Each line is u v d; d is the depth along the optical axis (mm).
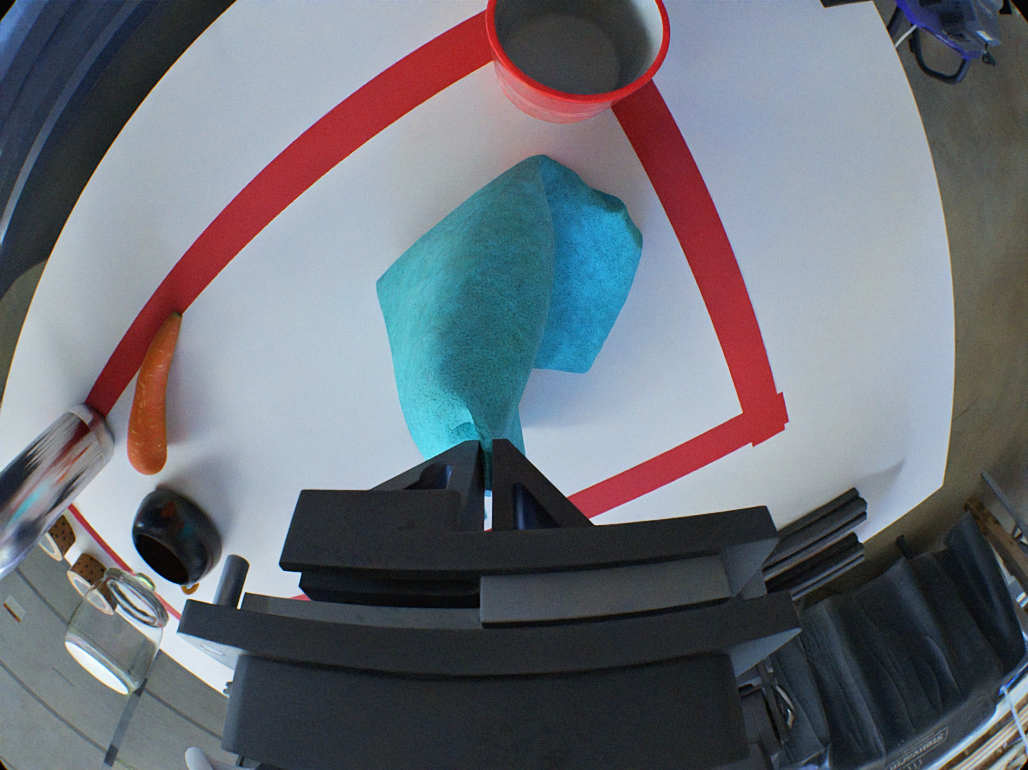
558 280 289
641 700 51
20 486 216
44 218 289
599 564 66
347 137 246
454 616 67
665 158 252
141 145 231
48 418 355
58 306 288
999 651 791
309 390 332
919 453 365
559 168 252
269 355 318
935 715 774
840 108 220
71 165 267
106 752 988
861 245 268
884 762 785
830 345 309
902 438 355
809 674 1290
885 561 1655
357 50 218
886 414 340
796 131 234
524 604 63
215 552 398
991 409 1232
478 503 109
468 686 55
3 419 361
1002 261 919
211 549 391
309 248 281
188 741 1508
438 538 70
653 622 57
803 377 323
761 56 211
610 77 226
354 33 212
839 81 210
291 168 253
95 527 445
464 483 95
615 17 181
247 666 54
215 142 239
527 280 177
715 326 305
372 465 365
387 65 224
